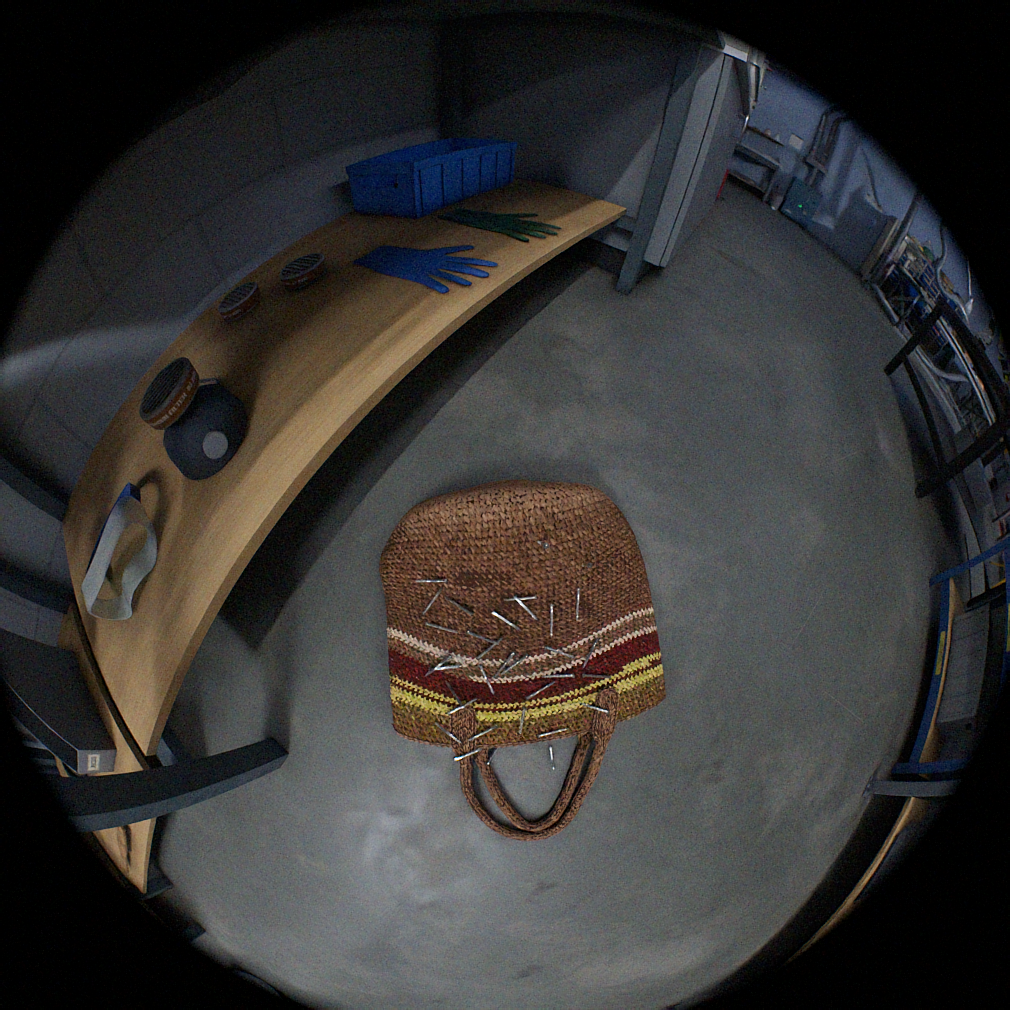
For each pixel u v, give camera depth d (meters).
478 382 0.658
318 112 0.267
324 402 0.331
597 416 0.641
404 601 0.440
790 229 1.993
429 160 0.396
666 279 0.877
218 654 0.444
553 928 0.281
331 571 0.515
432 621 0.429
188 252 0.317
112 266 0.170
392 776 0.405
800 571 0.542
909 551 0.573
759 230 1.491
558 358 0.693
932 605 0.498
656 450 0.620
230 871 0.248
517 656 0.413
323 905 0.266
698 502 0.585
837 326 1.025
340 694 0.447
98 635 0.207
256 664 0.448
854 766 0.352
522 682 0.401
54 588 0.237
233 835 0.301
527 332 0.720
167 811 0.124
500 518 0.435
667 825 0.373
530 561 0.438
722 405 0.680
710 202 0.966
